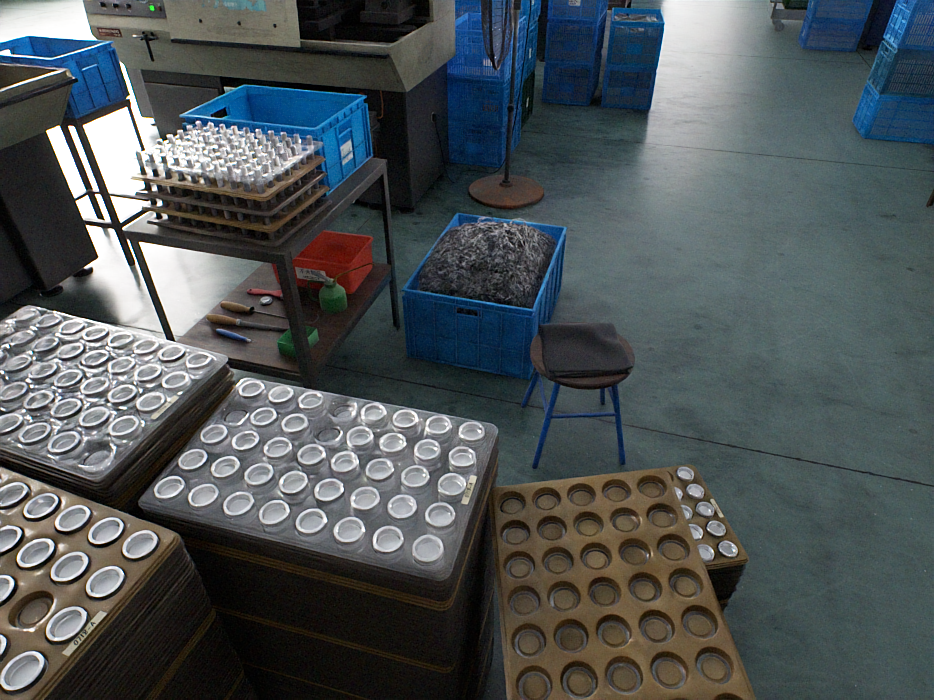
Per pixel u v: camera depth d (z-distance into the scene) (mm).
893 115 4003
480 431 984
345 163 1878
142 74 3164
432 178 3397
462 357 2222
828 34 5993
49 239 2522
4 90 2059
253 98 2022
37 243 2474
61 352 1055
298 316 1669
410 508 868
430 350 2246
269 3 2562
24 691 643
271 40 2637
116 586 726
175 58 2930
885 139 4099
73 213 2607
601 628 818
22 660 665
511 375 2197
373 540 813
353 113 1856
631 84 4563
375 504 859
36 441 889
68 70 2265
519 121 3968
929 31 3710
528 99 4324
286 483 903
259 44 2684
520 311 2023
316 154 1715
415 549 803
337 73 2755
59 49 2594
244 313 2032
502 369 2202
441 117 3362
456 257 2165
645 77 4476
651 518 938
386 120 2933
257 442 953
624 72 4760
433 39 2970
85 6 2820
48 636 679
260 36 2642
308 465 920
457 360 2237
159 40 2814
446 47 3159
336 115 1762
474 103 3538
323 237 2239
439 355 2248
